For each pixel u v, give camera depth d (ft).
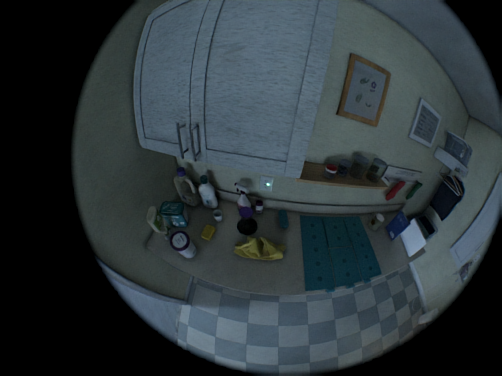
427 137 2.261
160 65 0.808
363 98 1.965
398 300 1.880
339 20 1.329
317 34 0.820
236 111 1.175
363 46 1.536
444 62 1.029
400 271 3.323
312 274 1.795
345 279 1.675
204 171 2.701
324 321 1.935
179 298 1.326
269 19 0.756
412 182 2.963
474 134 1.440
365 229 2.866
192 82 0.972
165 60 0.796
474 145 1.481
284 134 1.297
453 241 1.579
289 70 1.012
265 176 2.752
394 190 2.753
